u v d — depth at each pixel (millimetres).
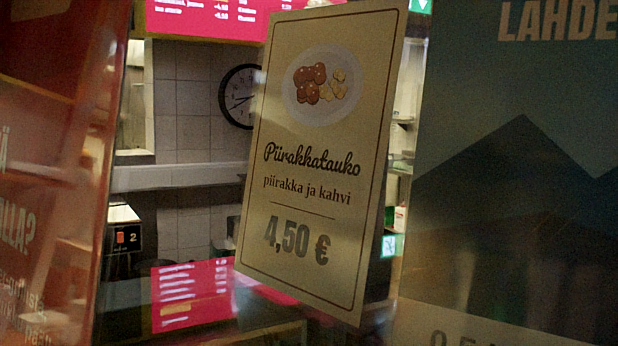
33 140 182
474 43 218
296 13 411
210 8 2007
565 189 199
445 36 225
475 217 216
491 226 212
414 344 227
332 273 364
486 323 212
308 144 391
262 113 433
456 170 220
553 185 201
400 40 335
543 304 201
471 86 218
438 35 226
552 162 201
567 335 197
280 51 422
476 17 218
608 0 194
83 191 152
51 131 171
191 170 2100
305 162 392
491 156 213
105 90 146
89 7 157
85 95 155
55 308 161
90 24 156
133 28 1872
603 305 191
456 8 223
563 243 199
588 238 194
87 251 148
